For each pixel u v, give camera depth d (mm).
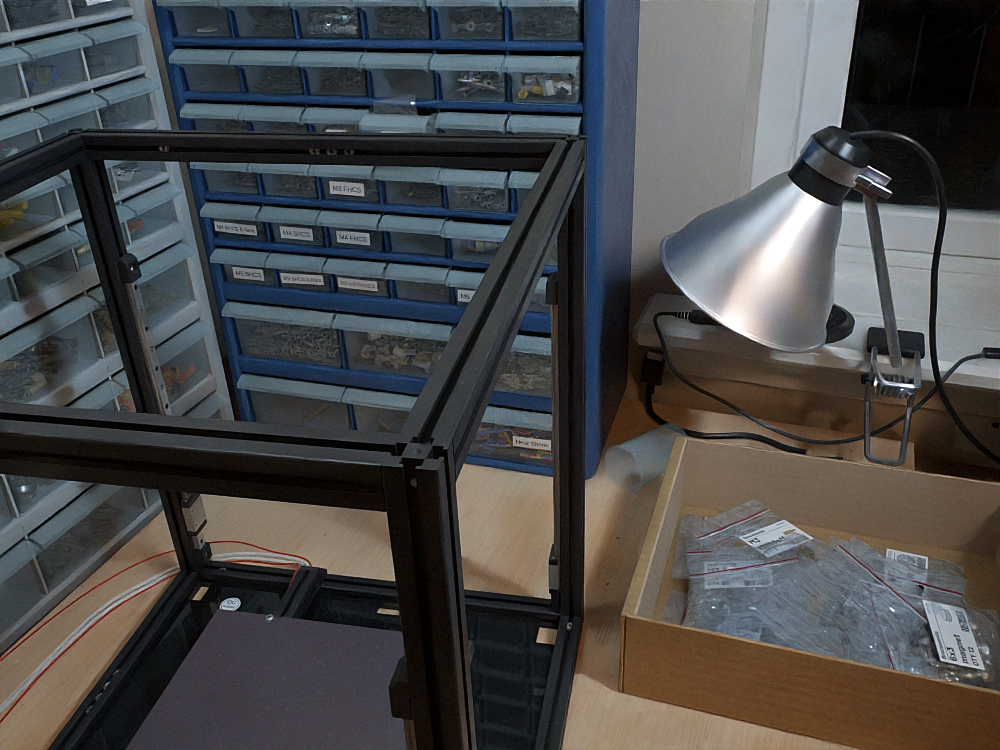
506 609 647
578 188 485
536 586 687
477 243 719
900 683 517
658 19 752
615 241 761
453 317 757
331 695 550
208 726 533
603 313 740
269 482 236
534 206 388
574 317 523
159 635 646
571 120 645
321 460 228
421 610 252
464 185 745
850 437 843
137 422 247
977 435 817
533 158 483
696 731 568
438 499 226
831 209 623
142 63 706
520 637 631
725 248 636
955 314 799
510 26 636
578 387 545
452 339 282
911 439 848
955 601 623
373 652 579
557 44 625
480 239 699
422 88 710
